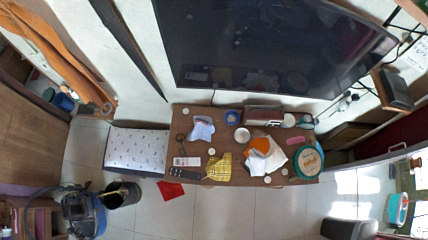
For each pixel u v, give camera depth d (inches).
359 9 10.72
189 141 33.85
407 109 14.31
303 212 53.66
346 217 50.41
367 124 39.52
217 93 32.48
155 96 35.24
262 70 19.82
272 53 16.74
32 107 43.06
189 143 33.69
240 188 58.62
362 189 54.63
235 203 56.45
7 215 23.49
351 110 33.41
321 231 48.42
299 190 57.34
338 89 21.14
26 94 39.96
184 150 32.55
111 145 47.61
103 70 26.12
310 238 48.83
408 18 7.84
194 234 51.90
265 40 15.12
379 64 16.93
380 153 42.02
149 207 55.59
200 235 51.76
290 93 24.26
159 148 47.53
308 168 28.79
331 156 62.14
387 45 10.63
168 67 25.41
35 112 44.83
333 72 17.77
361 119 37.98
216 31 14.73
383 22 10.47
